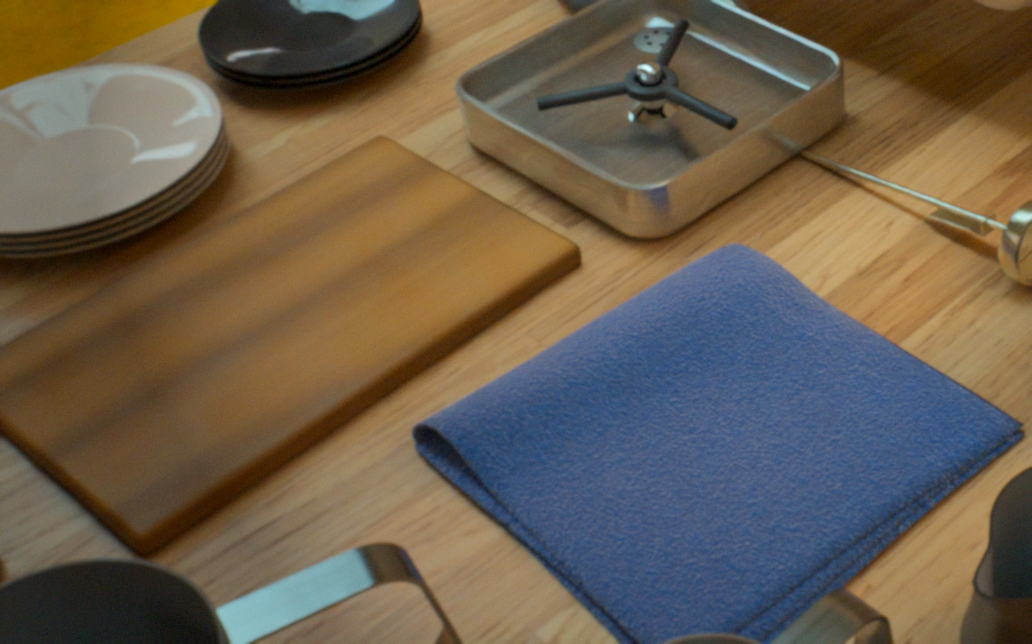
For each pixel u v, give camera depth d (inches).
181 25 37.32
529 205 31.42
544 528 24.49
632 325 27.48
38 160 31.81
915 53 35.32
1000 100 33.76
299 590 18.33
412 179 31.38
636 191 29.42
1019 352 27.65
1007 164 31.97
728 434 26.07
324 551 24.66
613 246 30.32
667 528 24.44
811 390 26.73
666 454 25.75
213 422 26.24
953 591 23.66
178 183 30.69
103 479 25.32
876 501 24.71
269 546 24.77
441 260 29.37
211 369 27.25
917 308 28.64
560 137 32.44
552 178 31.11
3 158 31.76
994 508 20.42
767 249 30.10
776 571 23.70
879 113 33.53
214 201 31.86
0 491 25.87
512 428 25.69
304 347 27.61
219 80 35.39
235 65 33.96
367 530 24.96
